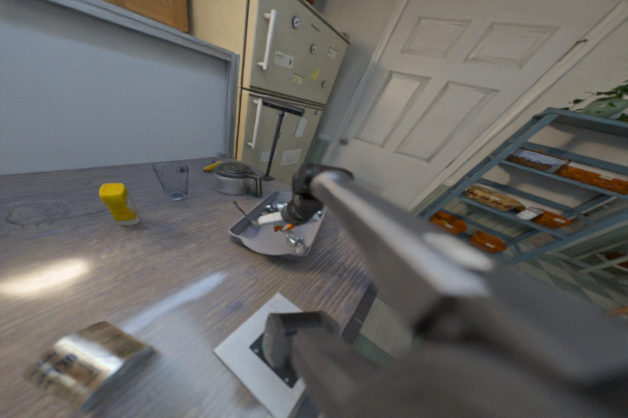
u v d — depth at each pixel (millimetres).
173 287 390
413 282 76
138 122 687
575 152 1058
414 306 74
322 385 127
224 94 839
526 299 58
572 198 1144
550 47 949
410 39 1219
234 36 852
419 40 1193
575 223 4002
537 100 1047
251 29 793
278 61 956
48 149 574
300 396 294
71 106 549
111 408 243
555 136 1070
